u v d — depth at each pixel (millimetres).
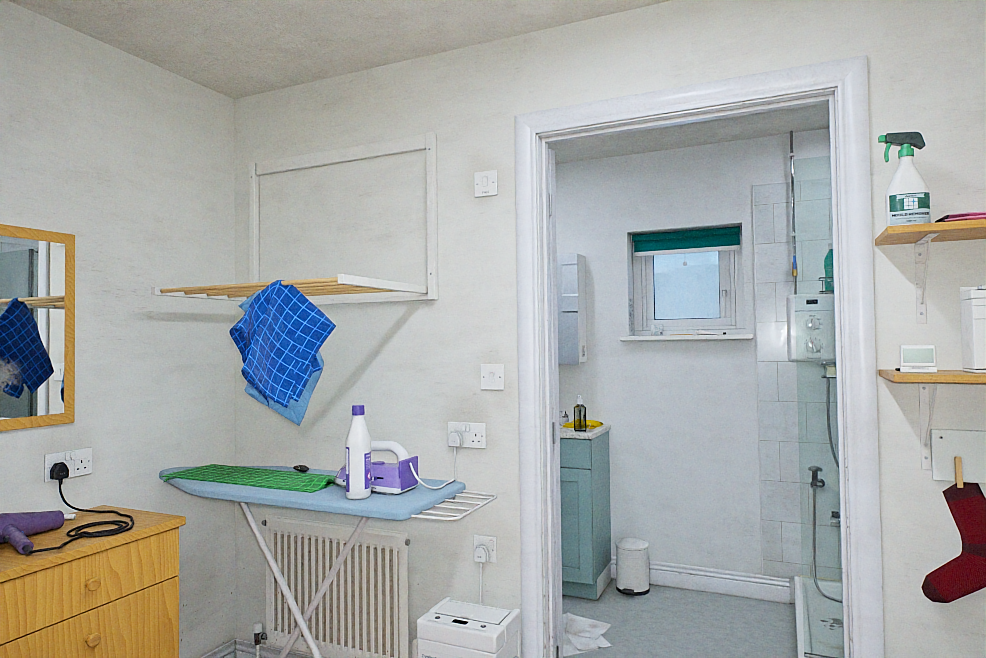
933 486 1638
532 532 2068
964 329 1522
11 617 1505
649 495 3457
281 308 1923
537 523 2065
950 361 1628
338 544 2321
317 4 1929
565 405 3662
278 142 2561
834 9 1752
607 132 2046
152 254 2300
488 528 2150
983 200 1606
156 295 2311
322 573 2344
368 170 2379
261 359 1838
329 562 2332
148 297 2282
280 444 2527
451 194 2232
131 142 2236
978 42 1616
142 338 2257
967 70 1625
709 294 3526
